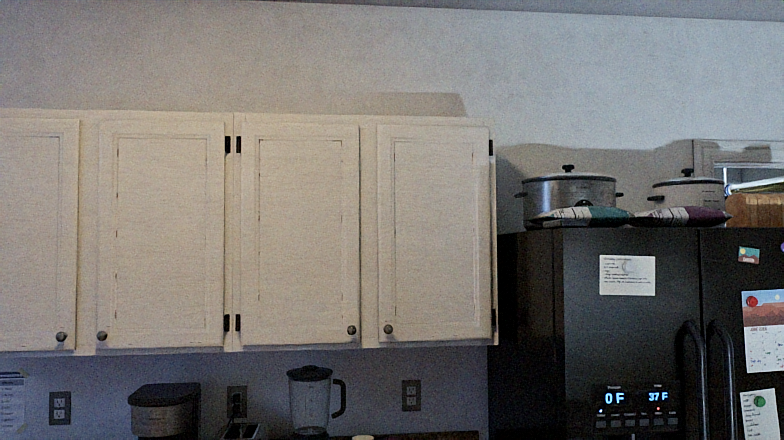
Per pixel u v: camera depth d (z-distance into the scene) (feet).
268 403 7.727
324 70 8.023
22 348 6.426
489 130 7.211
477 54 8.282
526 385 6.519
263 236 6.803
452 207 7.075
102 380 7.505
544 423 6.008
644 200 8.464
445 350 8.029
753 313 5.748
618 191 8.425
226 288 6.762
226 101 7.852
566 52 8.436
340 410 7.068
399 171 7.022
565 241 5.565
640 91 8.537
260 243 6.795
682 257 5.693
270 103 7.918
